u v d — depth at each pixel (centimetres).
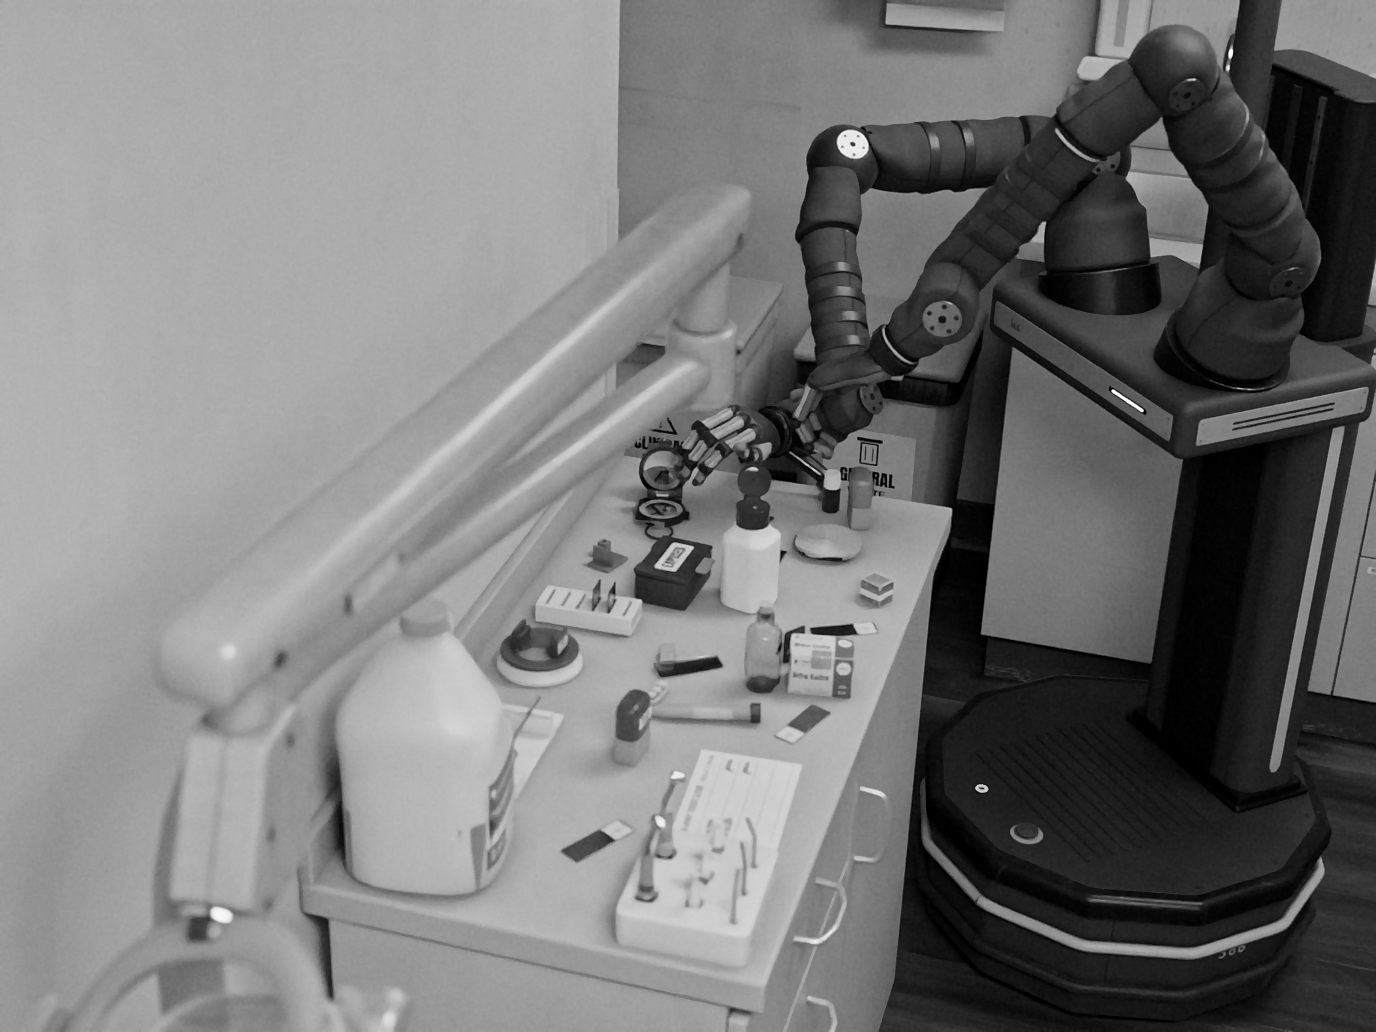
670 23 409.7
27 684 146.9
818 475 269.0
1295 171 282.7
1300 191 282.5
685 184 423.4
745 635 240.2
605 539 255.2
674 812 210.2
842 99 406.6
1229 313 264.7
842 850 232.9
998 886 308.3
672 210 167.6
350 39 181.2
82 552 151.3
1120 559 372.4
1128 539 370.2
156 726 166.5
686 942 190.1
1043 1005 316.0
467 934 195.5
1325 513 297.9
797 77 407.2
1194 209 378.0
